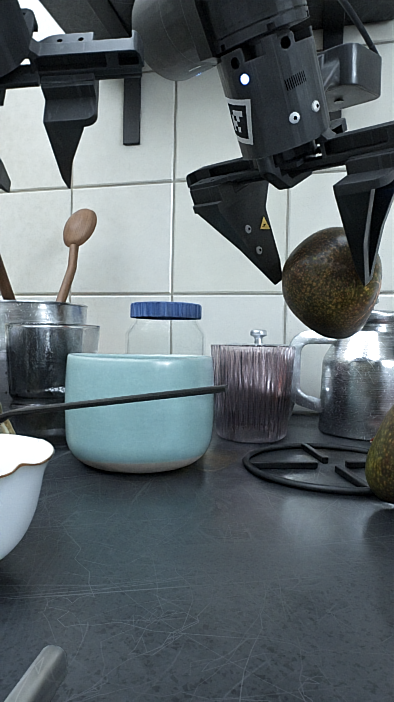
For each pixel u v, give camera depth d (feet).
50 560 0.628
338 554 0.664
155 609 0.519
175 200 2.071
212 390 0.781
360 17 1.833
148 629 0.482
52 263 2.214
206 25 0.866
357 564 0.635
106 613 0.509
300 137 0.900
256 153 0.941
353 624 0.498
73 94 0.868
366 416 1.444
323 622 0.501
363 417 1.448
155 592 0.554
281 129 0.894
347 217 0.900
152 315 1.617
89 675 0.415
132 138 2.096
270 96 0.869
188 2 0.853
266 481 1.006
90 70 0.856
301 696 0.395
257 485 0.977
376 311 1.486
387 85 1.859
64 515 0.789
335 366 1.516
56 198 2.206
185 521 0.774
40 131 2.223
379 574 0.608
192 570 0.609
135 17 1.023
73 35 0.882
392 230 1.859
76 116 0.854
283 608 0.526
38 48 0.831
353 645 0.463
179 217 2.066
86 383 1.008
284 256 1.962
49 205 2.215
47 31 2.210
